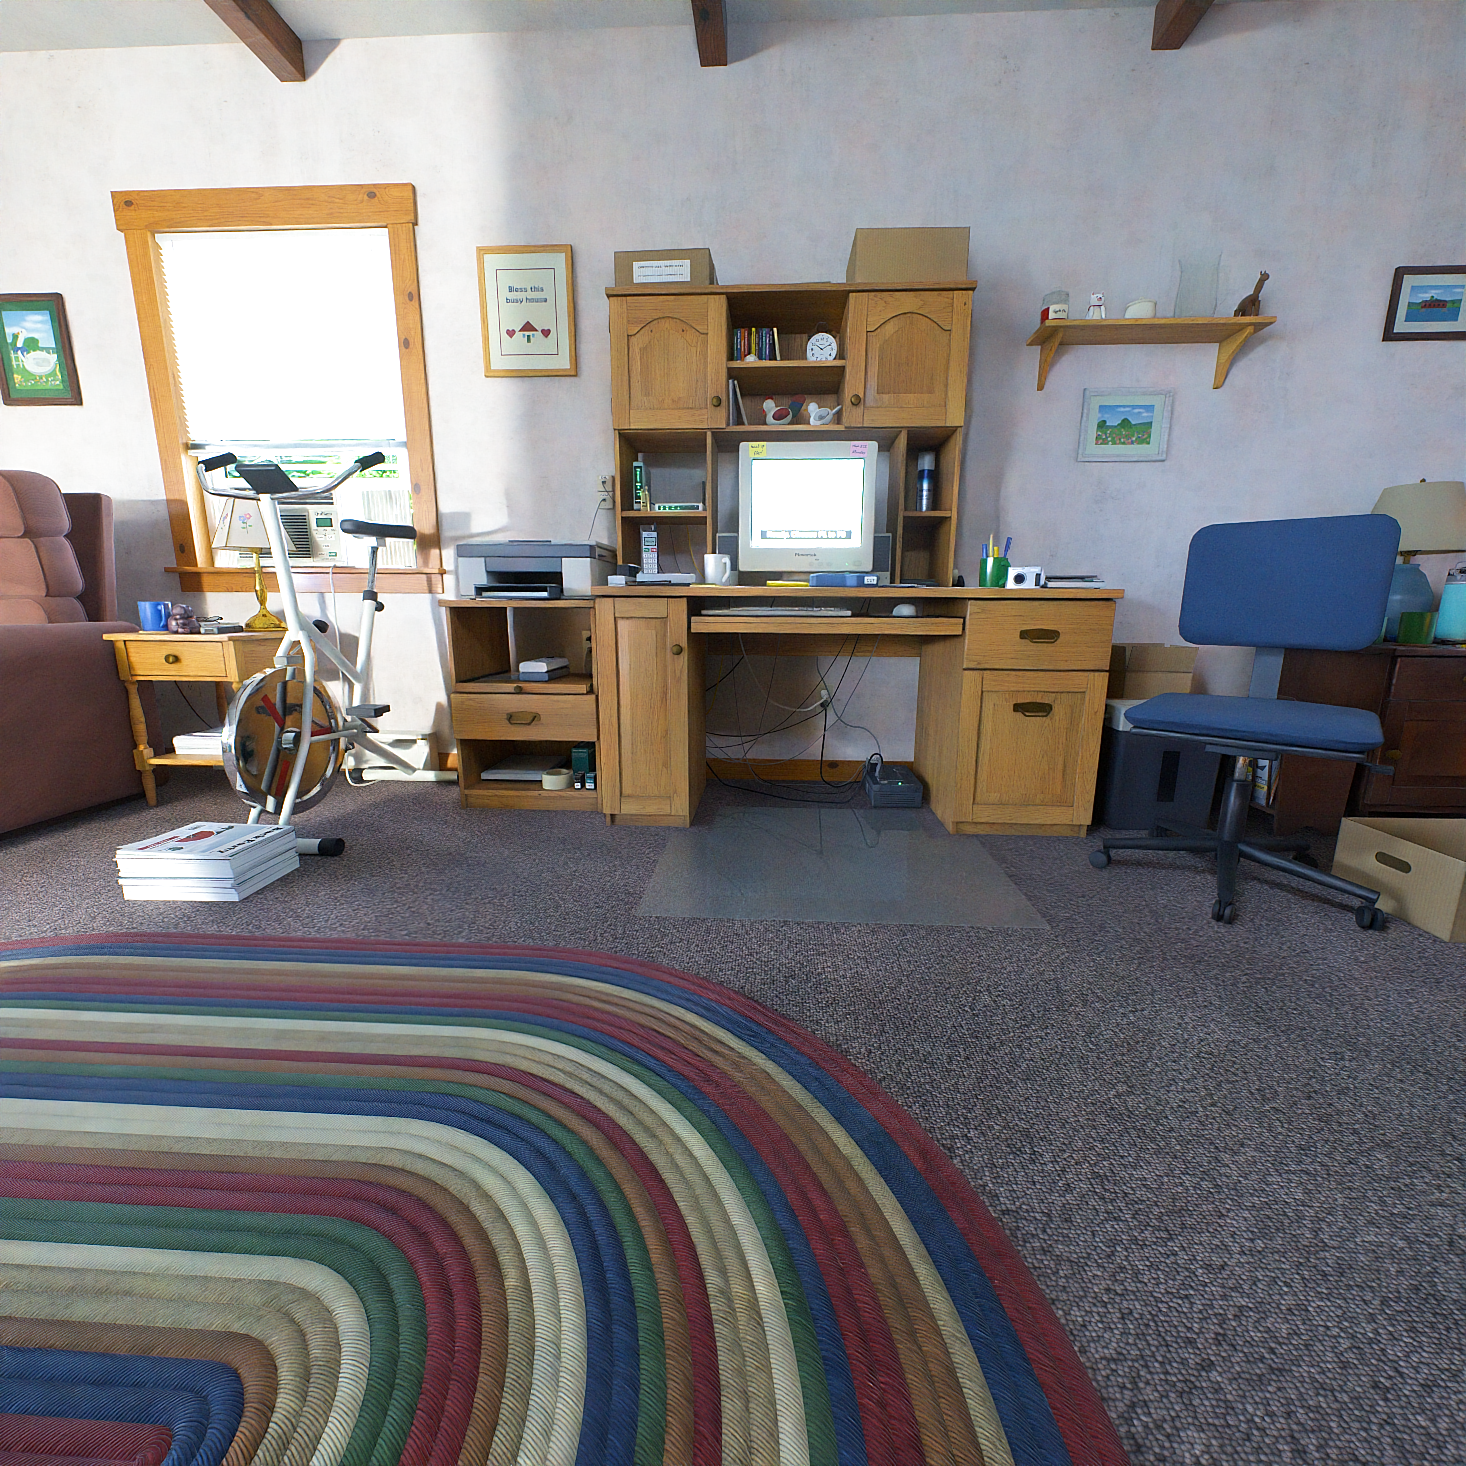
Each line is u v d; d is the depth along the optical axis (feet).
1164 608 7.833
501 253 7.414
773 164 7.147
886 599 7.989
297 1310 2.079
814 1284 2.167
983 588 5.892
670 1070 3.159
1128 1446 1.768
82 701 6.650
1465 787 6.463
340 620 8.413
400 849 6.002
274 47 6.789
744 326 7.184
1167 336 7.073
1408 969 4.116
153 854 4.882
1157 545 7.699
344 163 7.375
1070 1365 1.941
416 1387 1.879
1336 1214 2.449
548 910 4.830
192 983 3.849
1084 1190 2.542
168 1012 3.588
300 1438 1.760
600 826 6.657
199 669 6.844
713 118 7.093
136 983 3.849
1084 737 6.163
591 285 7.482
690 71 7.019
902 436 6.660
